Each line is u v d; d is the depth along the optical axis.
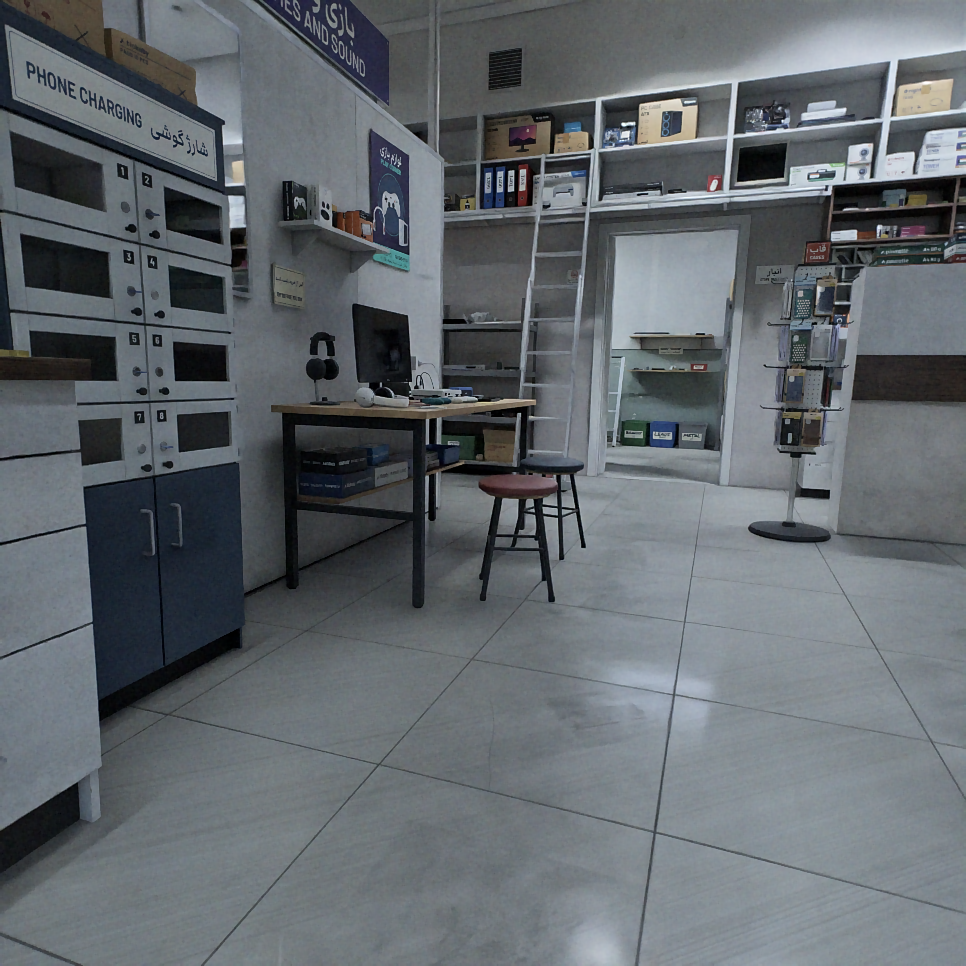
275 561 2.730
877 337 3.655
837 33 4.848
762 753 1.574
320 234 2.719
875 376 3.666
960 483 3.620
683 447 8.409
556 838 1.270
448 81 5.851
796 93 4.968
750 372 5.339
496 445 5.783
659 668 2.017
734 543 3.579
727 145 4.919
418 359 3.761
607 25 5.354
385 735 1.613
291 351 2.730
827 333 3.517
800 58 4.943
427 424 4.062
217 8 2.236
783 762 1.540
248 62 2.388
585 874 1.182
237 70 2.320
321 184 2.850
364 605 2.508
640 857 1.226
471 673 1.956
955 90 4.655
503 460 5.781
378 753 1.537
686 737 1.634
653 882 1.167
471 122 5.669
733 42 5.074
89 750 1.253
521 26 5.579
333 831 1.277
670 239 8.553
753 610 2.545
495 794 1.397
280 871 1.177
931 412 3.619
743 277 5.249
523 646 2.157
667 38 5.221
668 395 8.826
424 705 1.761
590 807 1.361
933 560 3.329
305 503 2.601
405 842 1.251
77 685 1.218
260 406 2.571
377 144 3.247
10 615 1.093
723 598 2.676
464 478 5.646
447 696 1.814
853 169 4.716
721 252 8.372
